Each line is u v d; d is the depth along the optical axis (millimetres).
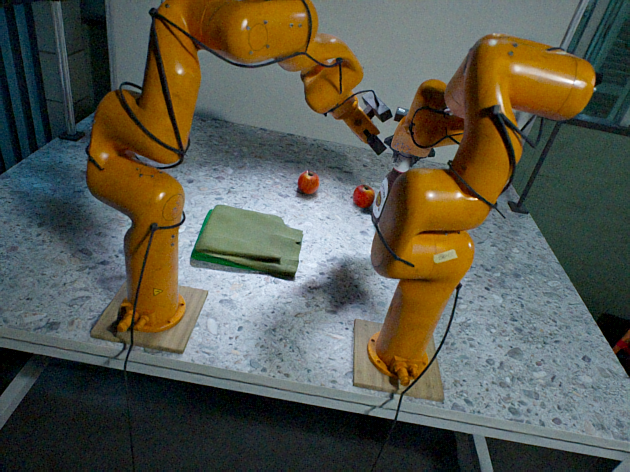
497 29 1590
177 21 693
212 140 1682
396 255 713
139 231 763
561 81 608
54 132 2025
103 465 1536
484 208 684
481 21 1580
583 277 2323
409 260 728
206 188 1391
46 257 1023
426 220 671
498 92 593
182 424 1706
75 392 1737
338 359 925
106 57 1969
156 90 686
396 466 1714
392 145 1197
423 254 735
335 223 1352
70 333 864
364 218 1405
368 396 868
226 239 1139
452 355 989
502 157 626
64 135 1491
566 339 1097
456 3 1557
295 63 868
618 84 3413
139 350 860
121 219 1188
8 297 910
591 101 3468
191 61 695
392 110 1776
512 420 874
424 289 800
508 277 1274
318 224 1332
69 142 1483
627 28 3170
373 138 1161
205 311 971
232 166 1539
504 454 1834
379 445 1773
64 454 1544
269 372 870
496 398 912
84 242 1088
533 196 2112
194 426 1708
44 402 1683
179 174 1433
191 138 1665
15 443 1545
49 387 1735
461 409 875
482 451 1573
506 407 897
